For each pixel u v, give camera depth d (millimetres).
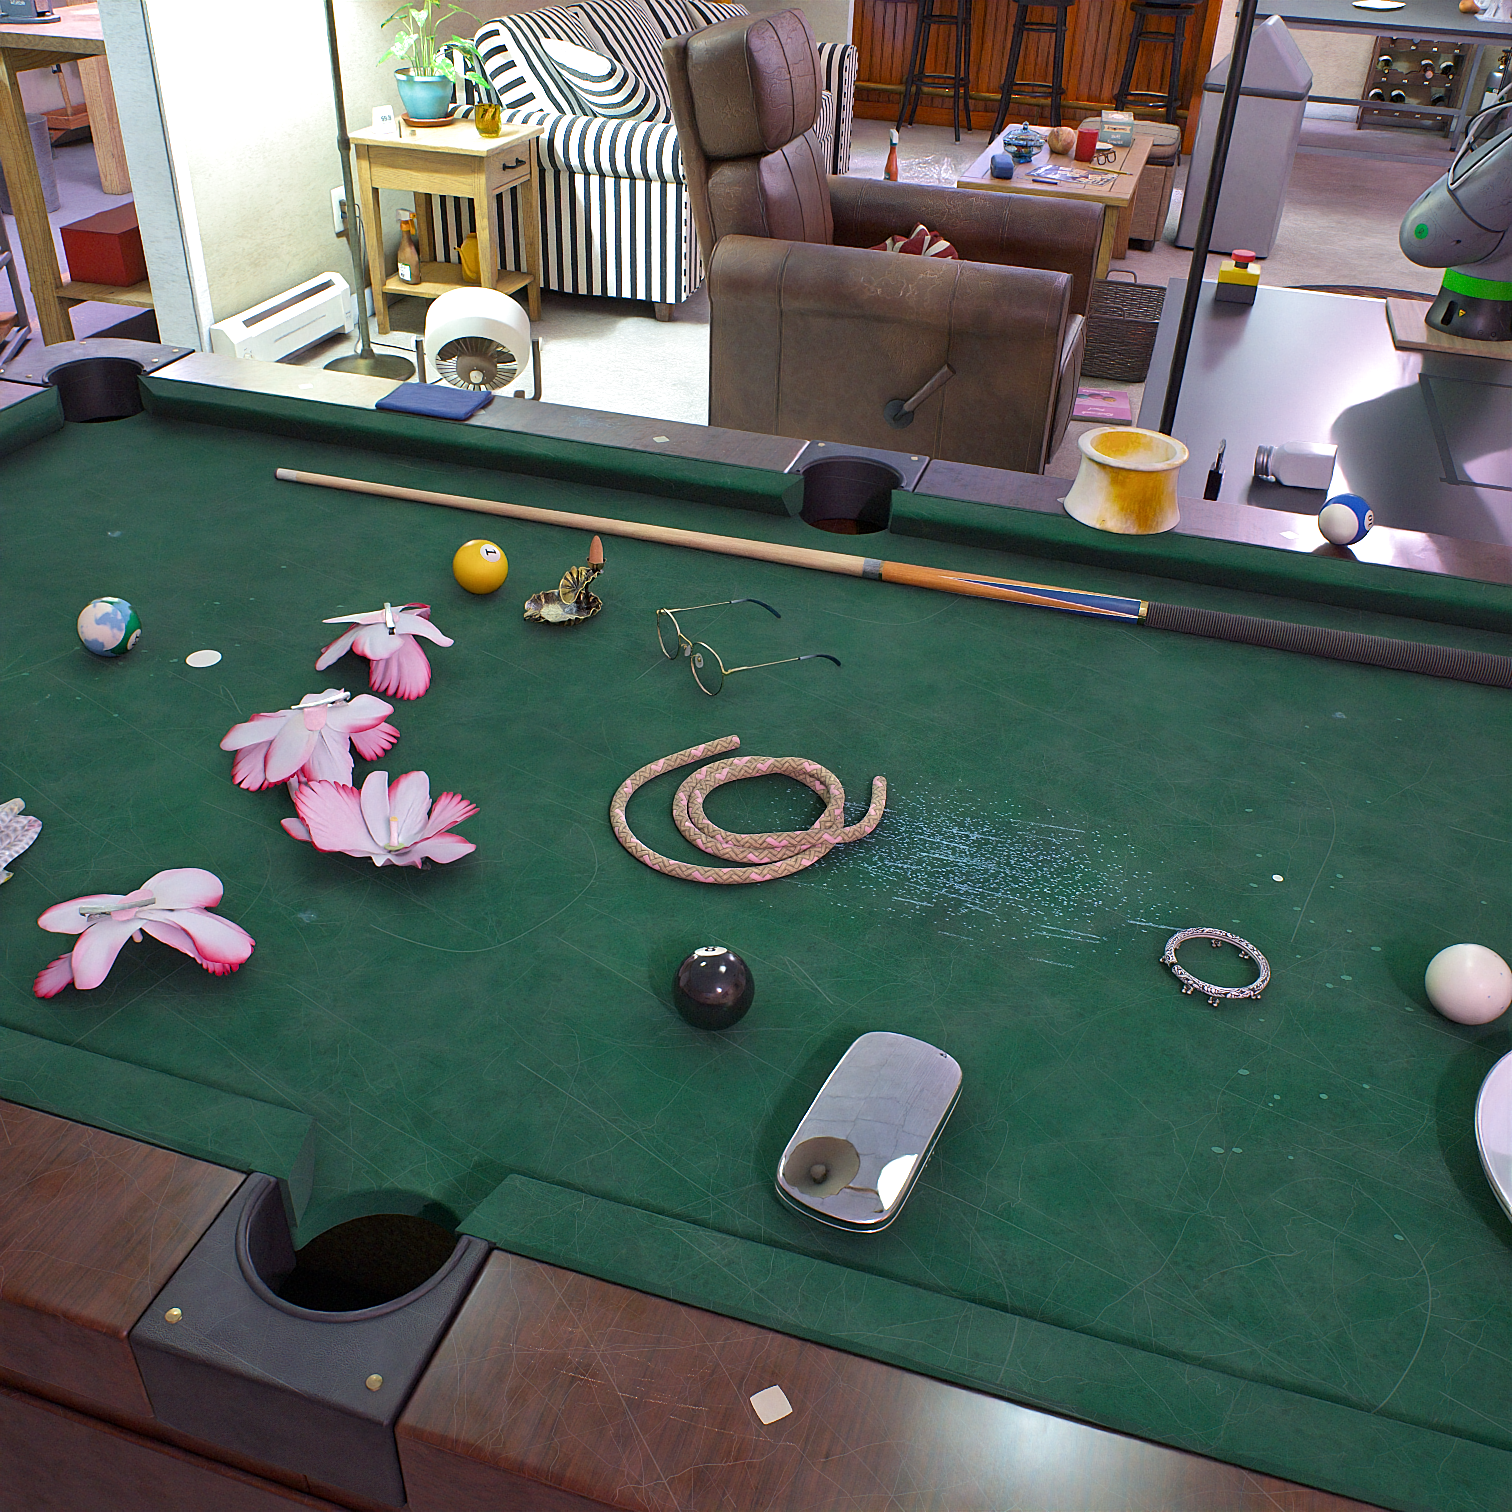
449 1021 985
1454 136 7838
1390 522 1771
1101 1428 707
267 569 1537
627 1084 943
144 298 4187
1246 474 1884
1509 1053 953
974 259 3772
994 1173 891
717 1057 966
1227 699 1379
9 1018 972
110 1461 840
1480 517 1794
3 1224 783
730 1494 673
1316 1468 692
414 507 1681
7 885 1088
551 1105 925
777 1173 853
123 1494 860
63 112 6798
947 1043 984
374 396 1860
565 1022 988
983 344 3164
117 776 1211
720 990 952
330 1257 1024
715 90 3224
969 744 1298
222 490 1704
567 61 4578
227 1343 726
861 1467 686
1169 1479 686
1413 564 1545
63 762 1226
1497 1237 862
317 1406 705
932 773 1257
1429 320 2433
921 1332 749
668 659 1406
